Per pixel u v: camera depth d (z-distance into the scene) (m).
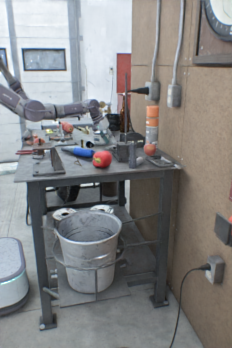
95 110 1.487
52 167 1.324
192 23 1.266
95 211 1.290
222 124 1.116
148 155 1.510
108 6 3.807
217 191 1.189
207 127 1.221
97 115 1.508
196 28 1.200
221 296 1.229
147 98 1.732
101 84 4.124
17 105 1.260
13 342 1.461
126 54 4.012
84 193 2.821
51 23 3.673
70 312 1.637
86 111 1.469
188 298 1.550
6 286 1.523
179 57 1.412
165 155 1.535
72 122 2.430
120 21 3.903
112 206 2.416
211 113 1.183
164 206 1.464
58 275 1.272
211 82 1.164
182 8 1.312
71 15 3.694
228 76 1.054
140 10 1.882
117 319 1.591
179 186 1.539
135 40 2.031
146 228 2.158
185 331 1.519
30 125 3.614
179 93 1.425
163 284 1.642
